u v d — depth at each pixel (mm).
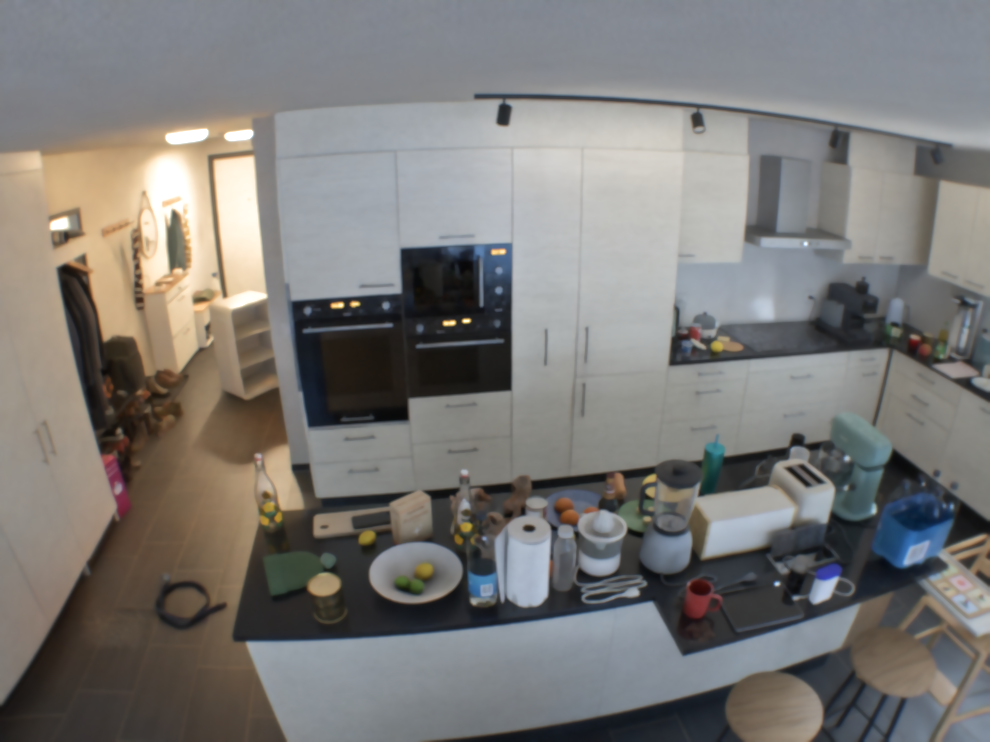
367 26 741
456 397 3523
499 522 2026
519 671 1953
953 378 3326
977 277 3281
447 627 1711
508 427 3652
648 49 964
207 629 2703
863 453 1996
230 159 7562
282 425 4844
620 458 3874
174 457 4307
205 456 4341
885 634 1796
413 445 3593
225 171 7609
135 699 2203
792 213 3787
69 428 2953
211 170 7554
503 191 3130
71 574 2721
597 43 931
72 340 3122
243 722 2191
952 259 3492
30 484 2461
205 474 4102
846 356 3912
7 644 2067
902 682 1582
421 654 1847
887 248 3924
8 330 2372
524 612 1757
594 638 1947
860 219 3797
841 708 1958
